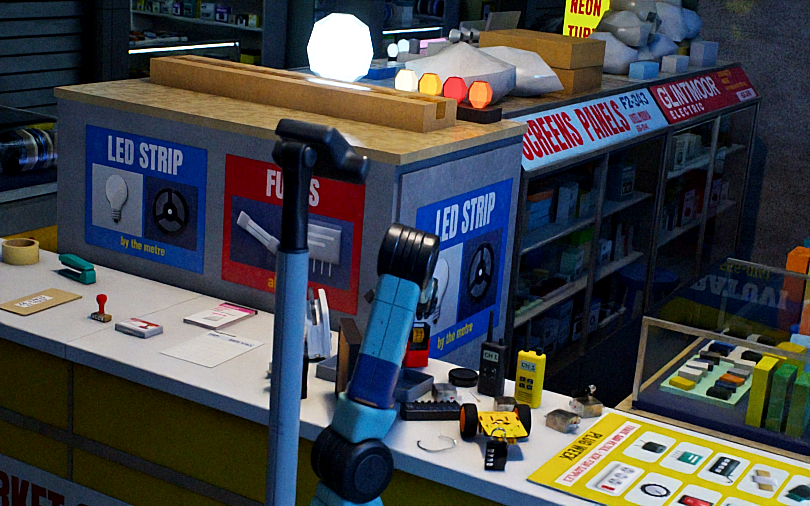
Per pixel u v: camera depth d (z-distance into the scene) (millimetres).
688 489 2327
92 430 2847
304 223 1973
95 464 2864
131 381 2754
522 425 2477
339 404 2238
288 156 1943
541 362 2635
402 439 2452
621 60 4780
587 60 4206
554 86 3954
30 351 2901
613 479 2341
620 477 2352
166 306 3112
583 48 4158
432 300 2565
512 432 2409
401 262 2167
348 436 2207
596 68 4314
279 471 2073
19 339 2882
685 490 2322
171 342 2867
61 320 2947
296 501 2581
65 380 2860
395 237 2173
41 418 2927
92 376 2813
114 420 2805
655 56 5132
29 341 2867
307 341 2803
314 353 2811
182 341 2880
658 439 2545
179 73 3517
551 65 4126
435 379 2783
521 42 4168
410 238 2174
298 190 1950
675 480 2360
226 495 2671
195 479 2709
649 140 4426
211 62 3576
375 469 2217
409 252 2164
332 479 2212
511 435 2395
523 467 2374
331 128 1936
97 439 2845
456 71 3626
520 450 2449
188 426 2694
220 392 2605
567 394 4188
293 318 2003
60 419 2894
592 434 2541
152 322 2988
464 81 3629
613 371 4583
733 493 2327
